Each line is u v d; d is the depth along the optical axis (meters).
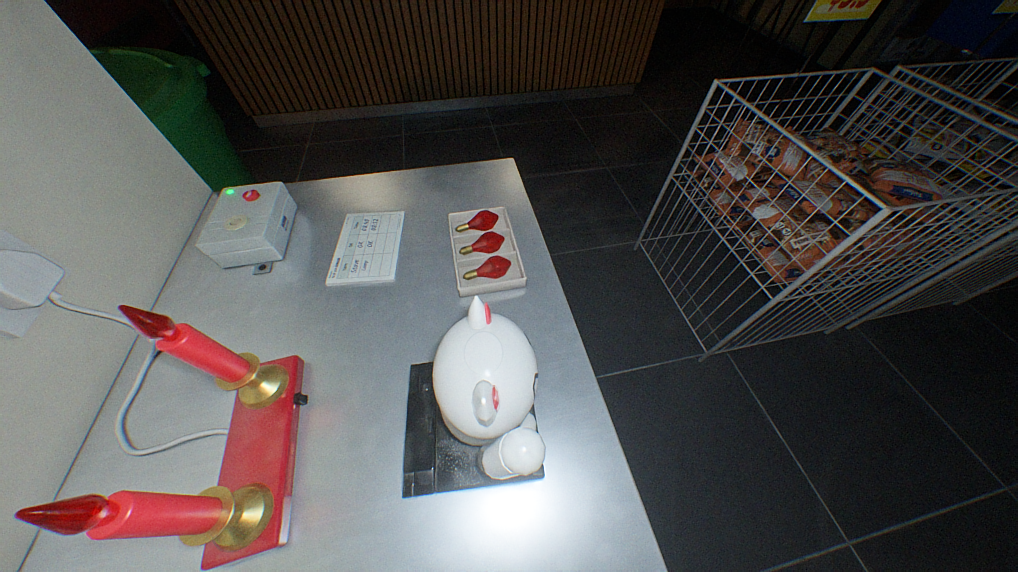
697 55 3.137
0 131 0.320
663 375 1.219
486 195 0.605
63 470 0.327
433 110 2.384
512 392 0.225
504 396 0.222
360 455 0.346
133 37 2.466
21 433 0.302
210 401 0.376
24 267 0.299
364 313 0.450
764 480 1.019
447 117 2.345
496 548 0.302
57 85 0.376
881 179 0.900
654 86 2.706
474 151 2.089
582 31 2.131
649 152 2.114
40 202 0.344
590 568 0.294
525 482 0.325
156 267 0.465
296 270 0.493
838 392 1.189
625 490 0.331
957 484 1.017
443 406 0.233
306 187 0.612
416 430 0.333
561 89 2.416
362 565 0.293
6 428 0.292
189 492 0.323
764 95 2.643
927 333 1.342
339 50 1.948
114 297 0.403
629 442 1.080
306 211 0.572
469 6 1.904
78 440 0.344
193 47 3.083
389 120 2.308
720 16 3.677
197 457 0.342
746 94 2.647
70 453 0.335
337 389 0.387
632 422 1.118
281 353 0.413
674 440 1.085
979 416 1.143
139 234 0.448
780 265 0.928
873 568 0.894
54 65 0.376
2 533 0.279
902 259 0.972
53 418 0.326
